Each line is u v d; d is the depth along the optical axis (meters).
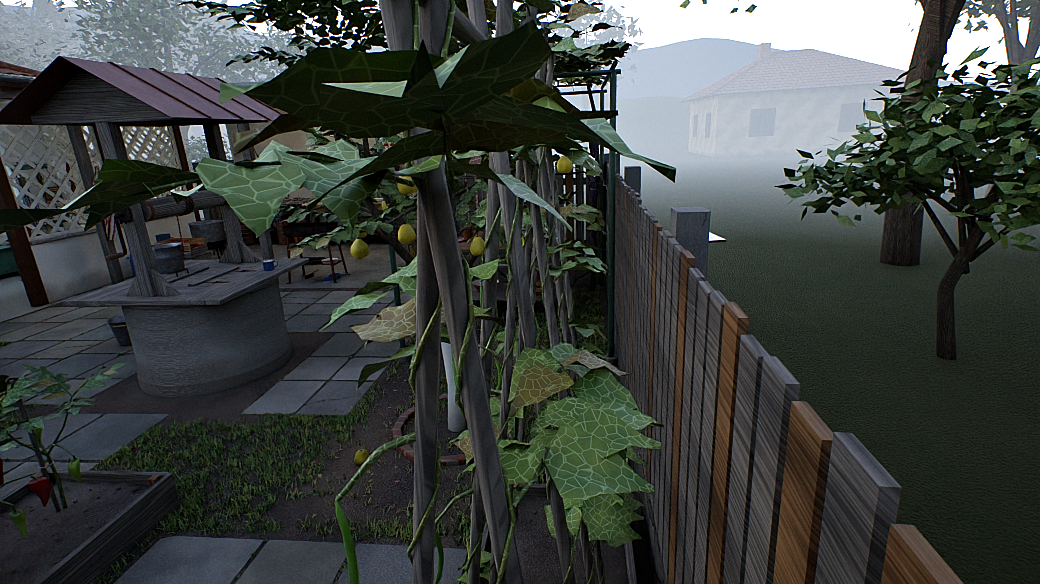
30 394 2.591
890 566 0.491
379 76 0.209
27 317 6.137
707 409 1.183
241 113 4.028
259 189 0.311
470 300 0.434
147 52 12.771
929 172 3.513
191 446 3.354
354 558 0.520
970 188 3.971
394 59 0.200
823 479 0.636
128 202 0.321
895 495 0.506
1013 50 9.703
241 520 2.676
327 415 3.599
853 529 0.555
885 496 0.507
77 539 2.424
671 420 1.668
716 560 1.129
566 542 0.944
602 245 5.974
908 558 0.464
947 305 3.963
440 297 0.476
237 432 3.459
